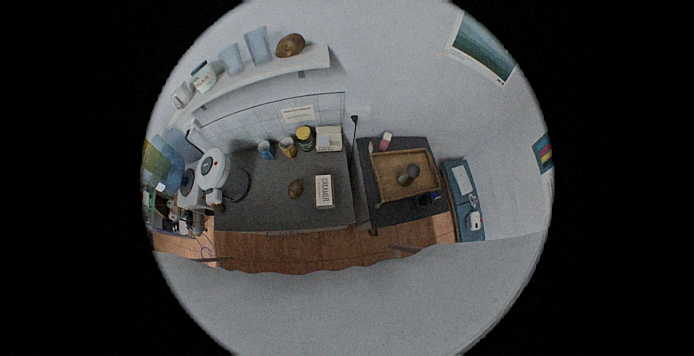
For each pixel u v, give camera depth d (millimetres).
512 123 617
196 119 431
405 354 76
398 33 307
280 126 685
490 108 609
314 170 760
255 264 1278
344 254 1395
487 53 244
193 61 169
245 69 291
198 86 224
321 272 588
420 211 708
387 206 710
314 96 555
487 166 1048
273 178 734
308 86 511
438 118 769
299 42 252
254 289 338
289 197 706
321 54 306
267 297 303
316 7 202
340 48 370
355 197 1142
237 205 671
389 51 386
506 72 274
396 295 272
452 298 169
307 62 287
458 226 1101
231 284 361
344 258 1381
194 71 167
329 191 613
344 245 1426
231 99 446
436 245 639
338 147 759
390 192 725
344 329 170
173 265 242
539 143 338
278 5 156
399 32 302
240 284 372
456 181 1219
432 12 180
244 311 184
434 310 161
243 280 436
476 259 289
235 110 510
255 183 719
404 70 468
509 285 81
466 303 130
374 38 336
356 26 289
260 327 147
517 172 661
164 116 256
